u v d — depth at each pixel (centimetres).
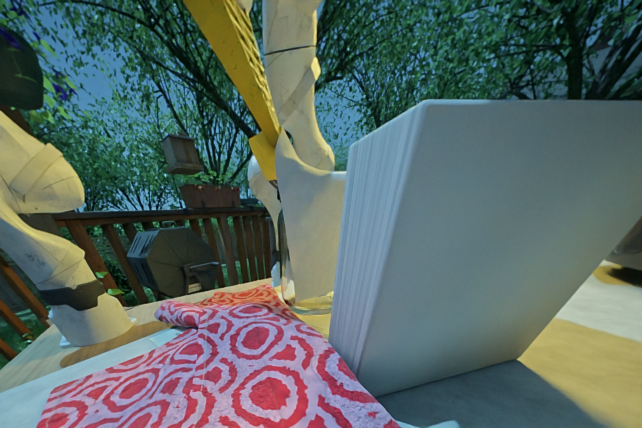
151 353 18.8
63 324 46.4
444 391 12.7
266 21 36.3
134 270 149.1
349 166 8.0
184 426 9.3
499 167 6.4
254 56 16.6
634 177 8.0
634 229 22.1
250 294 27.2
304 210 16.3
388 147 6.2
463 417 11.1
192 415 9.9
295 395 10.5
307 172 15.8
